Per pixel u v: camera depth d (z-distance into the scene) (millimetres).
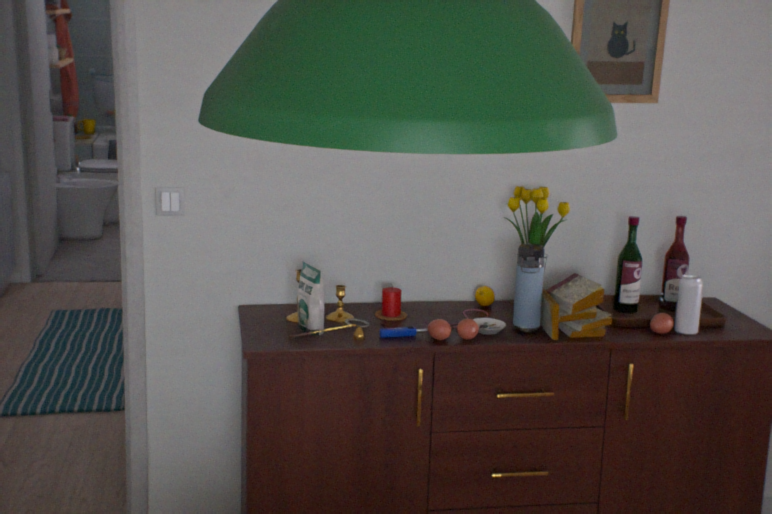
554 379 2964
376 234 3228
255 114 759
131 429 3234
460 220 3266
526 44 774
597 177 3312
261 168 3112
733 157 3378
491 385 2933
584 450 3038
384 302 3090
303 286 2929
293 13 792
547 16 825
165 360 3209
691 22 3239
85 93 8919
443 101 725
